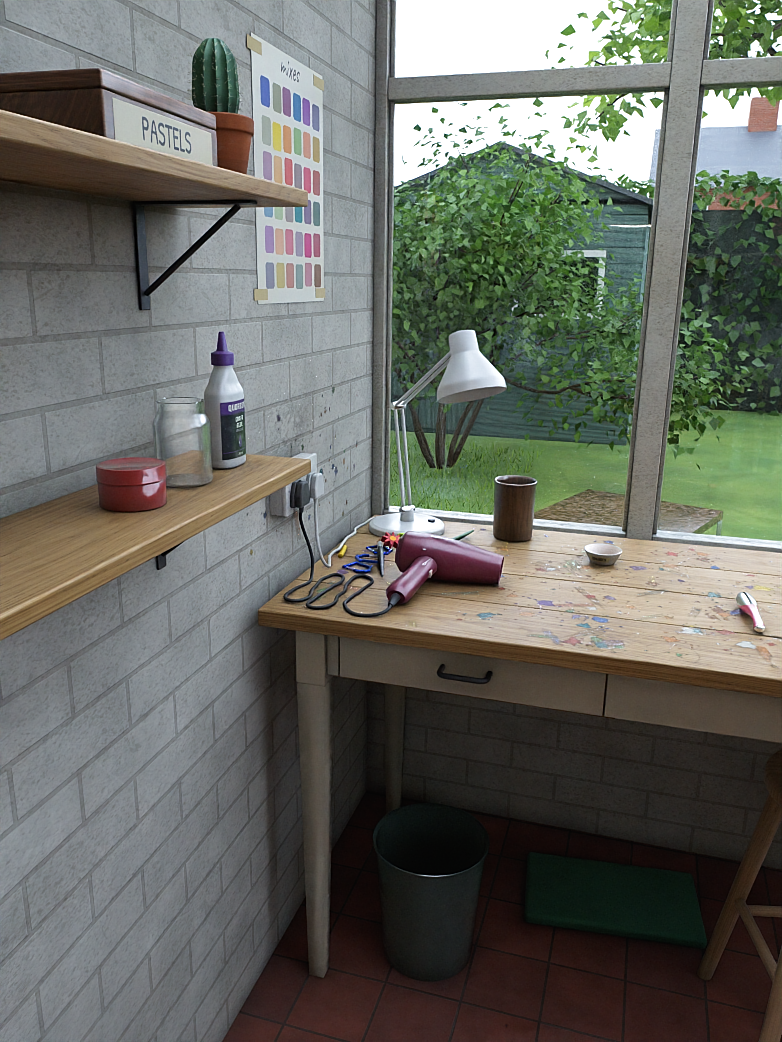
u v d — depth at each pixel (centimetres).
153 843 124.7
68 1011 108.2
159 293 112.4
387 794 216.2
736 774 200.0
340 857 205.1
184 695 129.4
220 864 147.4
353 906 189.1
